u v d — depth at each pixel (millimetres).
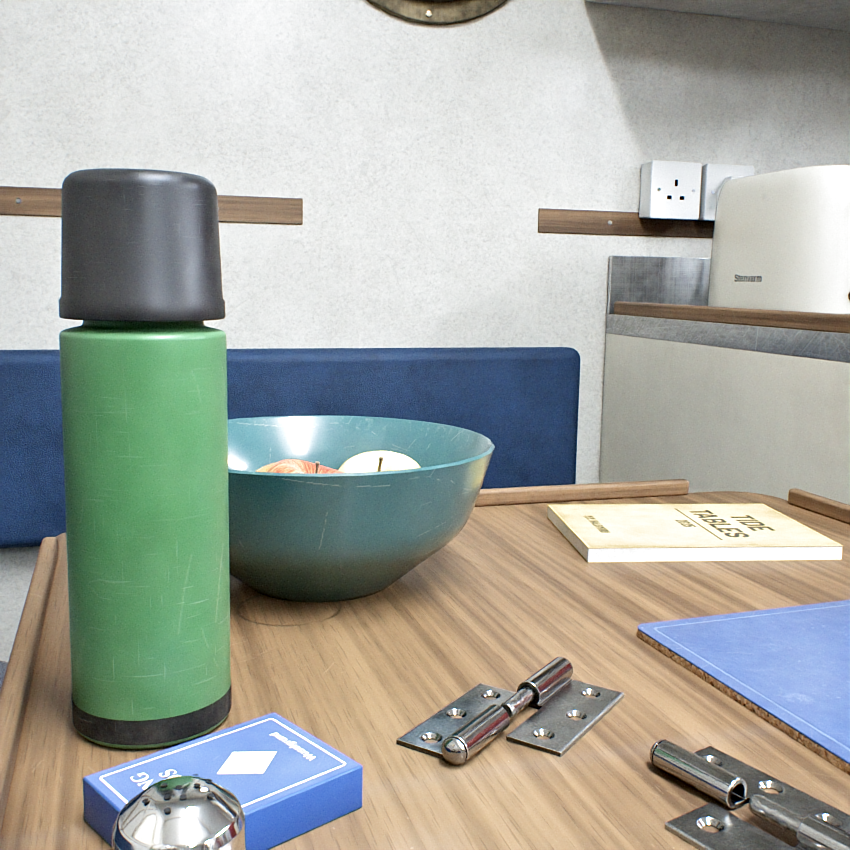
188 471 439
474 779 430
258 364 1319
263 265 1356
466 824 394
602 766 443
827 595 693
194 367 435
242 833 251
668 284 1534
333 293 1391
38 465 1253
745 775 432
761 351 1155
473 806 408
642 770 440
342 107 1356
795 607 648
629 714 497
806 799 412
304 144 1348
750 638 589
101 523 434
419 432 791
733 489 1215
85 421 430
